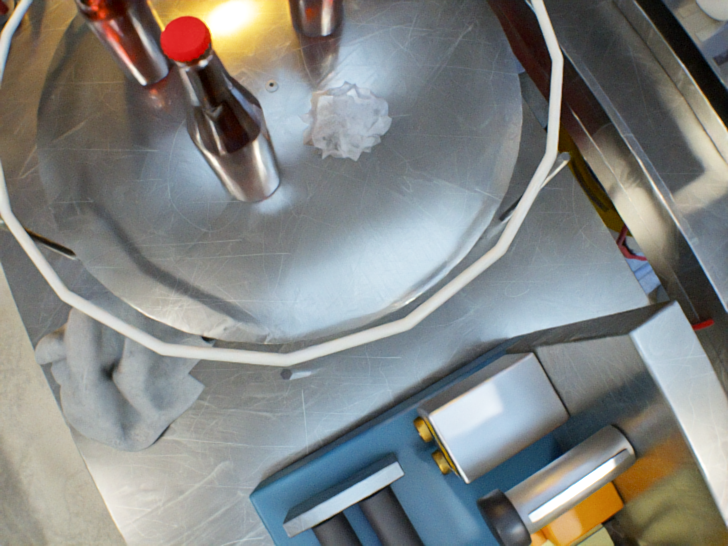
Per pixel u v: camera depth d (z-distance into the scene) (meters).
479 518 0.508
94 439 0.573
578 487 0.343
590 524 0.415
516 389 0.448
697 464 0.277
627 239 1.033
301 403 0.595
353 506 0.506
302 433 0.589
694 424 0.280
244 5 0.542
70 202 0.497
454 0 0.552
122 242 0.492
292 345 0.606
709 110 0.651
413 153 0.517
